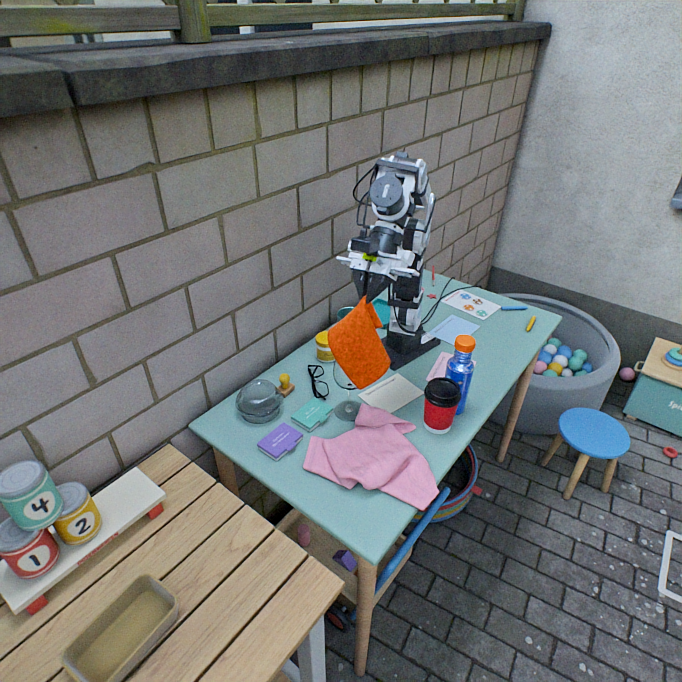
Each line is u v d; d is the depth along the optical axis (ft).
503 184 7.660
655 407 6.904
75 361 2.920
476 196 6.959
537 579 5.229
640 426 7.125
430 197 3.669
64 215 2.550
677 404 6.688
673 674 4.505
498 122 6.589
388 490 3.301
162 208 3.007
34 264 2.527
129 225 2.864
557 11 6.395
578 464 5.771
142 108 2.663
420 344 4.650
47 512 2.604
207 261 3.442
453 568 5.320
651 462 6.565
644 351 7.759
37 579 2.735
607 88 6.446
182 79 2.647
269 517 5.647
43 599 2.733
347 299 5.179
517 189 7.822
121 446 3.458
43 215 2.469
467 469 6.385
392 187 2.835
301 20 3.709
